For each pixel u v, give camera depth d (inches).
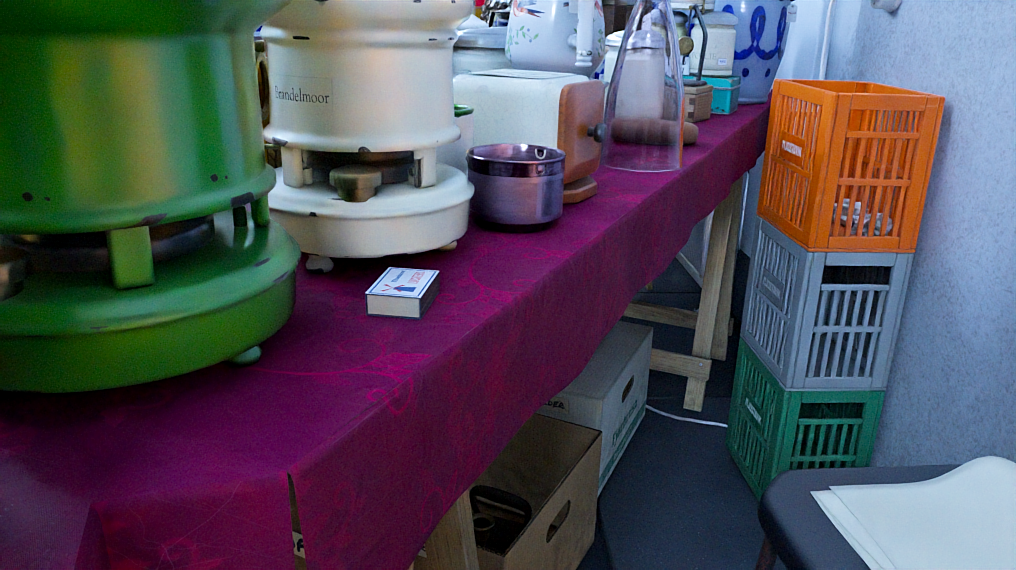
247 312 15.33
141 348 13.89
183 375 16.14
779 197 62.08
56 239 14.70
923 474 33.42
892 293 54.40
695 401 75.48
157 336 13.98
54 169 12.89
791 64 83.46
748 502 62.28
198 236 16.13
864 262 53.52
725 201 73.05
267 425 14.34
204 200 14.37
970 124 48.46
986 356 46.82
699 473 66.08
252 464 13.12
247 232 17.46
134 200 13.55
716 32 58.25
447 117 22.49
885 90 56.59
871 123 58.99
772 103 59.35
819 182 51.50
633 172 37.51
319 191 21.51
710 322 74.39
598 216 29.35
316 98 20.57
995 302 46.06
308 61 20.37
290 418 14.60
